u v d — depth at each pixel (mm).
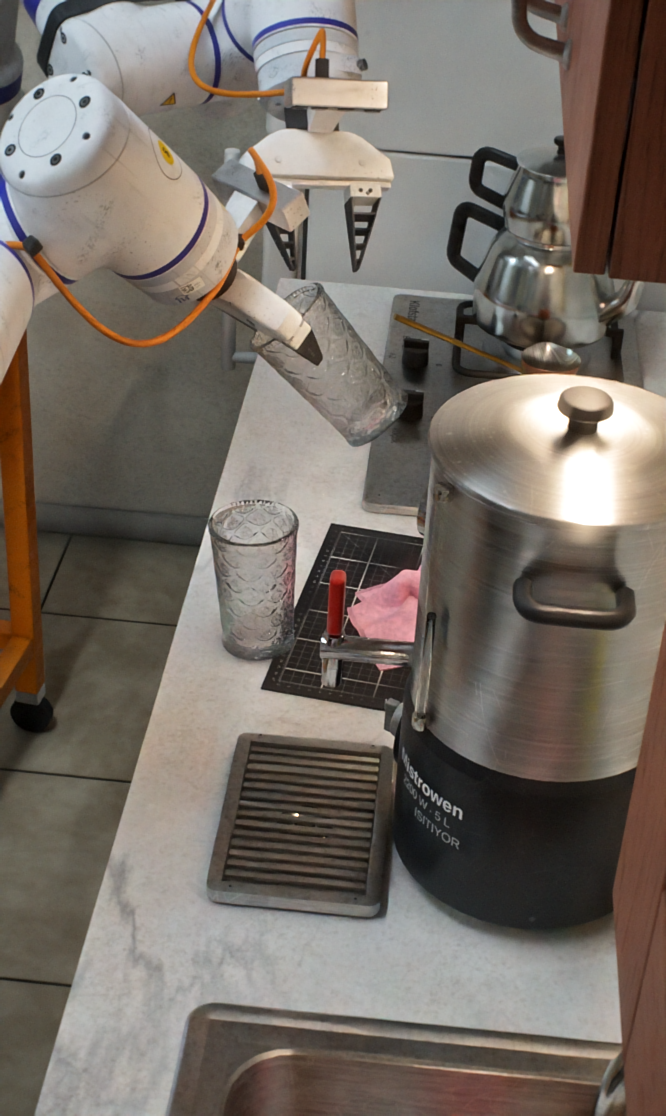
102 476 3349
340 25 1546
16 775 2803
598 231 922
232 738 1518
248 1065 1212
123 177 1214
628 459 1169
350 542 1796
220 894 1337
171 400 3245
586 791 1247
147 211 1246
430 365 2137
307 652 1627
